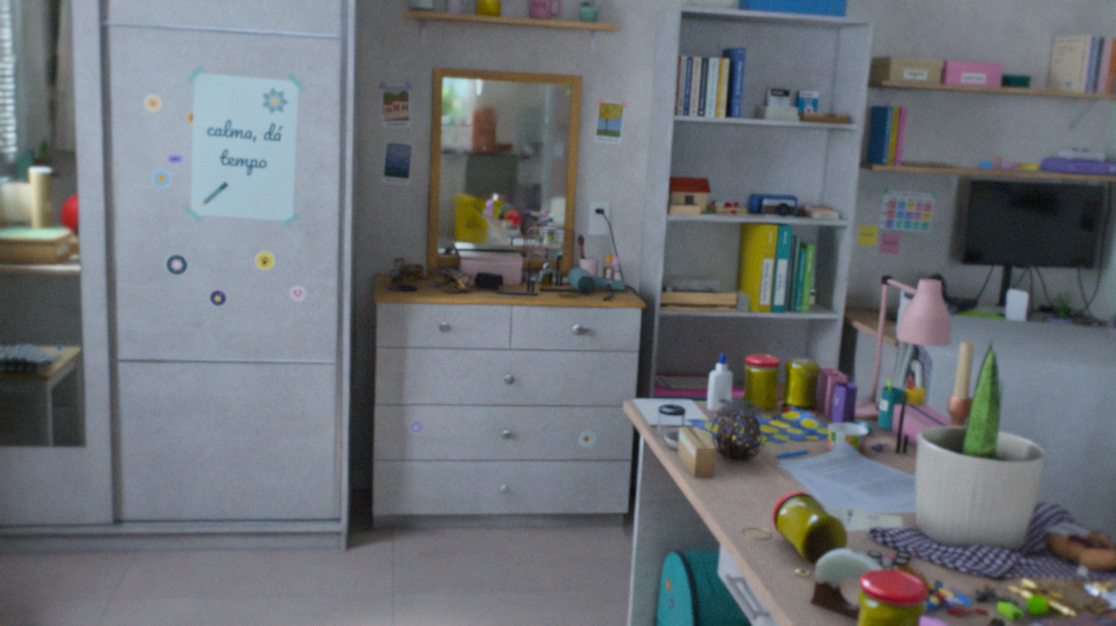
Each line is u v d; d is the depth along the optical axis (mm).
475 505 3700
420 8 3698
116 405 3358
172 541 3451
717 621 2456
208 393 3393
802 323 4201
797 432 2496
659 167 3821
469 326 3574
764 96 4001
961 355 2162
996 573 1763
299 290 3371
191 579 3267
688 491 2109
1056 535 1857
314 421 3461
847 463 2294
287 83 3244
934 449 1850
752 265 3952
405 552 3539
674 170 4006
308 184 3312
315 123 3280
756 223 3919
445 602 3206
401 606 3167
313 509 3518
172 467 3422
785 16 3692
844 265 3904
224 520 3497
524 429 3672
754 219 3823
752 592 1863
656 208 3851
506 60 3857
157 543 3445
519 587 3330
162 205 3261
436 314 3549
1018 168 4146
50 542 3394
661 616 2701
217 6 3173
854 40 3862
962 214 4232
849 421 2547
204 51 3192
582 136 3950
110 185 3227
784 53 3980
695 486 2111
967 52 4105
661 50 3829
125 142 3210
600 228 4017
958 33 4085
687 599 2480
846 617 1595
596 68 3909
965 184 4209
